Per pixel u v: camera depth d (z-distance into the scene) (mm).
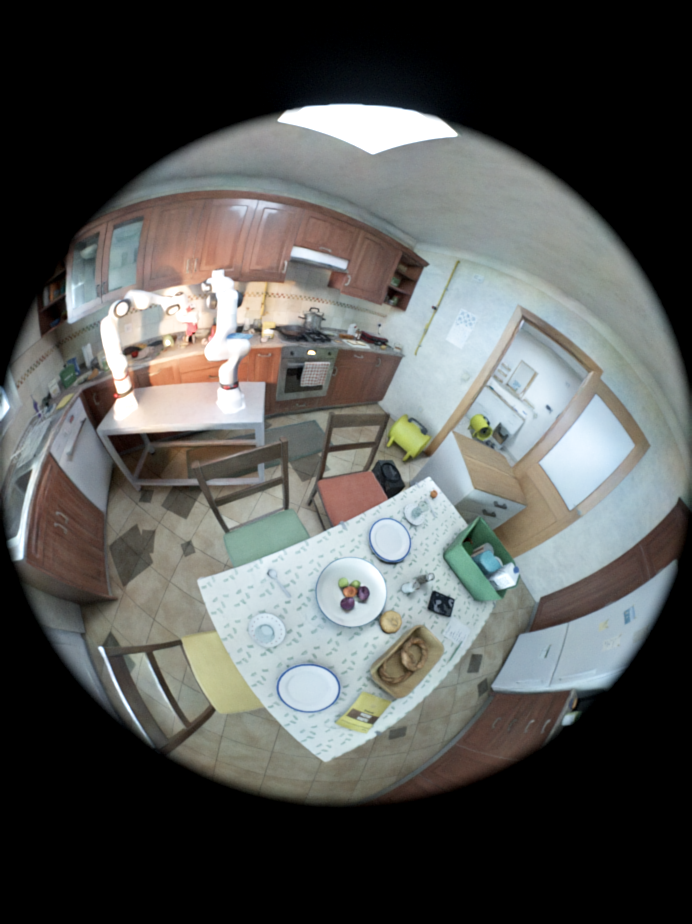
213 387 1111
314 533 1428
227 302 690
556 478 1140
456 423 2115
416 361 2278
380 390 2738
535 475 1338
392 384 2714
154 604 636
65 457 343
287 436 2014
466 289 1392
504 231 442
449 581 676
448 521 901
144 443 1249
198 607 786
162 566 838
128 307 387
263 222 687
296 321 1867
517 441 3417
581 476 896
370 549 706
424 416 2424
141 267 403
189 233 451
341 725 208
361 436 2369
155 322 958
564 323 736
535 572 1374
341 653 419
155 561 831
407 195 534
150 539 905
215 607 405
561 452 1084
